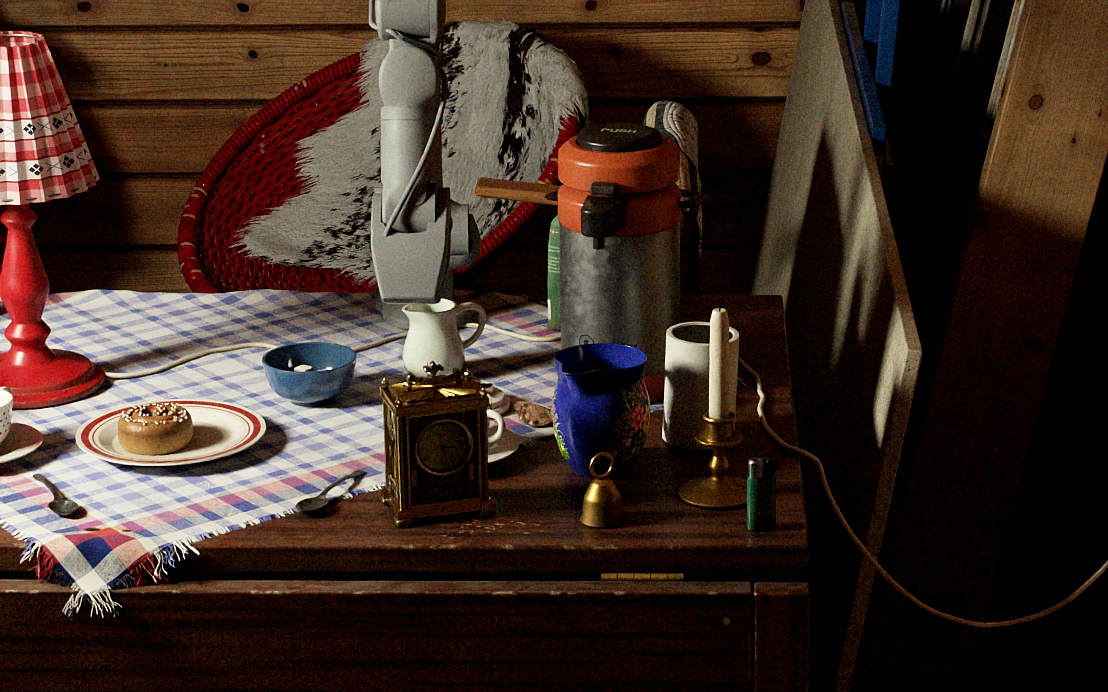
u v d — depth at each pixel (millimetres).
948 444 4007
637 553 2803
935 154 4346
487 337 3407
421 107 3133
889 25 4176
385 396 2862
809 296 4253
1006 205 3897
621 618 2788
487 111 5002
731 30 5318
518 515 2880
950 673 4115
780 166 5184
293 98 5105
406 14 3125
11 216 3188
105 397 3226
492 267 5475
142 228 5478
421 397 2837
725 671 2801
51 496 2944
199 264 4846
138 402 3209
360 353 3358
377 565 2818
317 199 5059
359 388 3243
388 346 3381
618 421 2933
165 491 2953
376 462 3023
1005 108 3856
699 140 5382
